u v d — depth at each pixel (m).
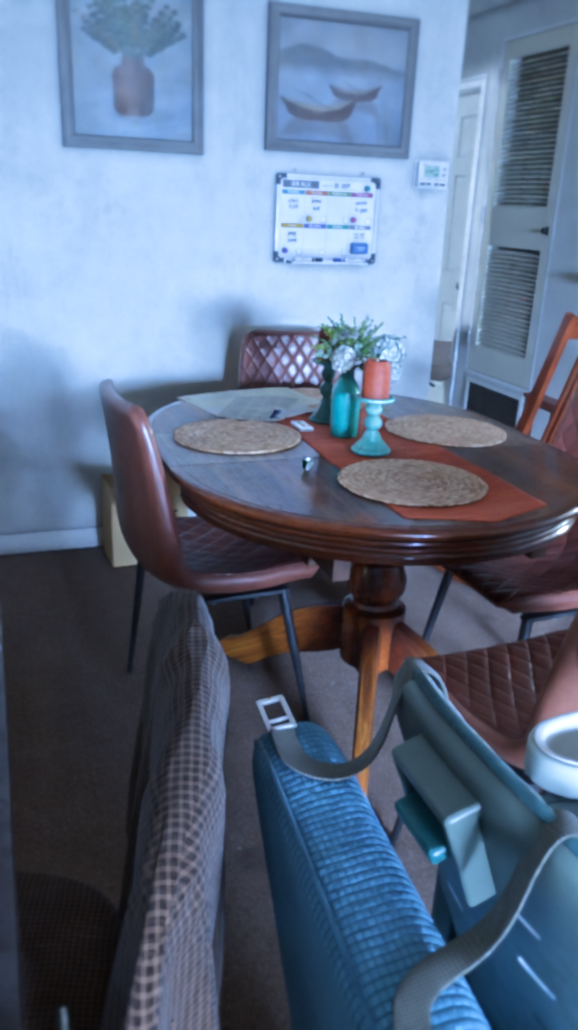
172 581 2.044
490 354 4.890
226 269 3.244
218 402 2.681
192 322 3.273
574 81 4.024
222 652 0.715
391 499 1.830
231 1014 1.488
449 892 0.684
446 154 3.370
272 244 3.268
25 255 2.992
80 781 2.064
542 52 4.257
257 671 2.583
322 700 2.446
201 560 2.232
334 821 0.588
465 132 5.104
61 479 3.321
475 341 5.029
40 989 0.855
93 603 2.972
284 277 3.330
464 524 1.724
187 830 0.533
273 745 0.673
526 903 0.479
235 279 3.269
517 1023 0.620
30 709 2.345
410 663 0.597
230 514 1.845
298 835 0.580
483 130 4.774
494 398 4.907
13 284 3.013
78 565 3.273
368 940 0.494
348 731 2.306
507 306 4.719
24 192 2.921
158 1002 0.485
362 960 0.482
